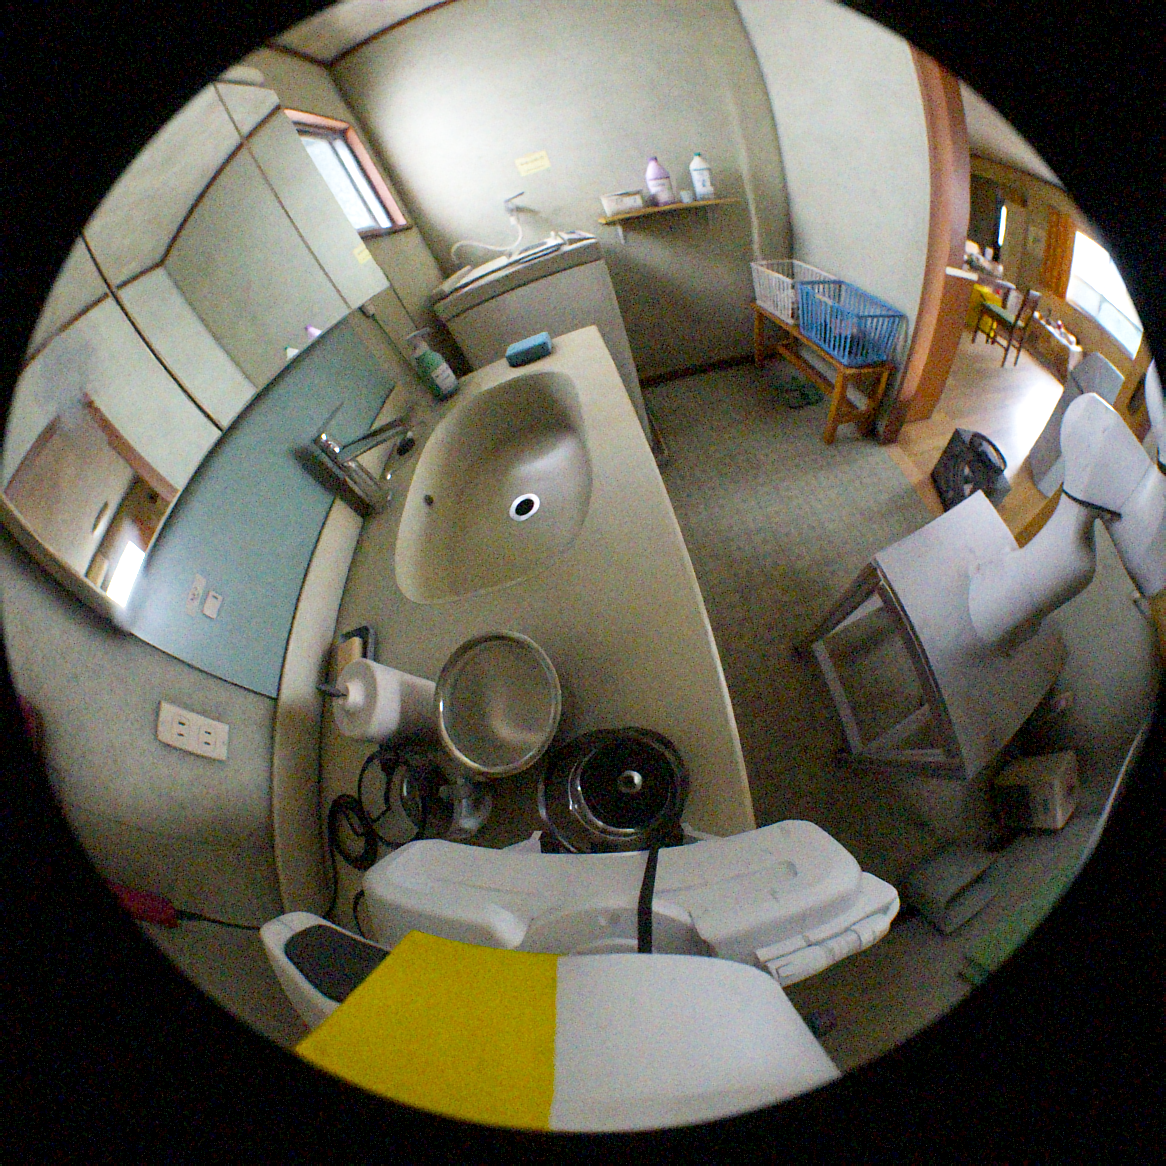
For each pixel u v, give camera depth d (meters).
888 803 0.491
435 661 0.326
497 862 0.099
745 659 0.906
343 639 0.376
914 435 1.059
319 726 0.314
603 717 0.250
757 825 0.625
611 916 0.063
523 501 0.615
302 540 0.387
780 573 1.006
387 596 0.403
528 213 0.939
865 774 0.578
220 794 0.136
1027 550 0.176
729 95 0.408
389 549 0.456
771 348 1.491
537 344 0.622
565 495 0.590
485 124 0.546
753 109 0.446
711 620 1.007
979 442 0.630
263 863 0.129
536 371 0.613
